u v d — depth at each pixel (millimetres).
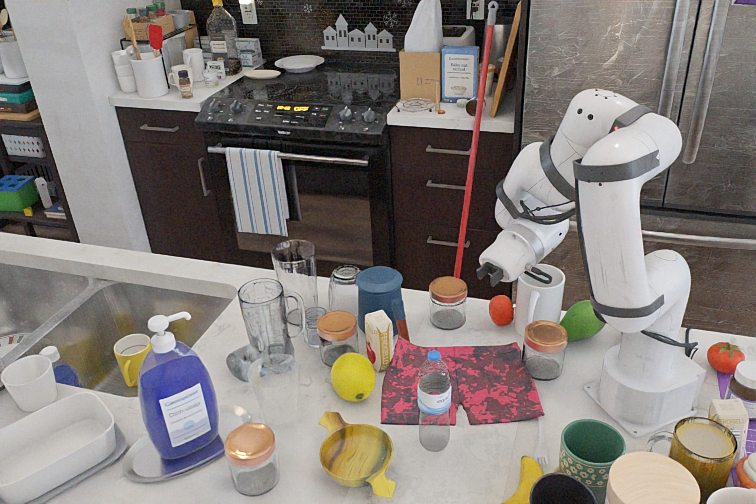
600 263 904
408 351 1244
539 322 1189
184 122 2737
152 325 958
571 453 910
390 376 1195
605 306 926
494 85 2649
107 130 2789
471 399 1141
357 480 966
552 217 1066
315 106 2540
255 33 3111
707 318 2304
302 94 2658
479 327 1319
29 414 1087
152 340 979
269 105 2585
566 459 922
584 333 1236
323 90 2690
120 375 1624
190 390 1014
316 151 2555
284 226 2697
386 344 1190
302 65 3003
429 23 2389
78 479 1036
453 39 2534
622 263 884
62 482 1027
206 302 1551
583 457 996
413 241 2681
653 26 1909
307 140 2527
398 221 2657
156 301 1601
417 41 2420
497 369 1204
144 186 2973
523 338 1283
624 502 793
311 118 2505
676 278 956
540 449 1041
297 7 2987
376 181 2539
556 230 1096
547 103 2110
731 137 1991
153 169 2910
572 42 1996
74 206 3023
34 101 2956
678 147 918
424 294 1427
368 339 1201
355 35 2968
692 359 1212
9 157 3594
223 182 2764
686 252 2209
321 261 2812
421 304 1397
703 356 1217
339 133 2445
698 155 2047
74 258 1629
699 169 2066
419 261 2720
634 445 1047
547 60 2045
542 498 893
